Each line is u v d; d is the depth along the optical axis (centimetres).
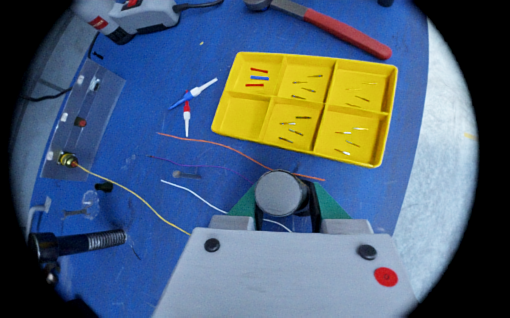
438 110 94.5
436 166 90.7
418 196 91.3
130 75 37.8
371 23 24.5
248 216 10.7
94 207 34.3
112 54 41.8
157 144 32.0
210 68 31.5
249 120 27.2
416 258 85.8
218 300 5.8
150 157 31.9
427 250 84.7
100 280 30.9
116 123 36.3
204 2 35.4
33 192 43.5
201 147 29.2
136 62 38.1
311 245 7.2
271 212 10.6
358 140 22.3
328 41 26.0
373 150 21.6
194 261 7.2
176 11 33.4
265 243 7.6
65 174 32.3
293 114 25.4
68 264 34.4
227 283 6.3
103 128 36.7
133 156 33.2
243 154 26.7
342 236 7.4
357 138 22.4
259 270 6.6
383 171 21.1
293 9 25.7
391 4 23.4
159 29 36.8
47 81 41.7
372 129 22.0
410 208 91.5
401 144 20.9
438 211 86.5
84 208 35.2
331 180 22.7
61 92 41.3
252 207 11.4
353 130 22.7
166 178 30.1
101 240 26.4
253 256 7.1
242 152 26.9
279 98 24.7
